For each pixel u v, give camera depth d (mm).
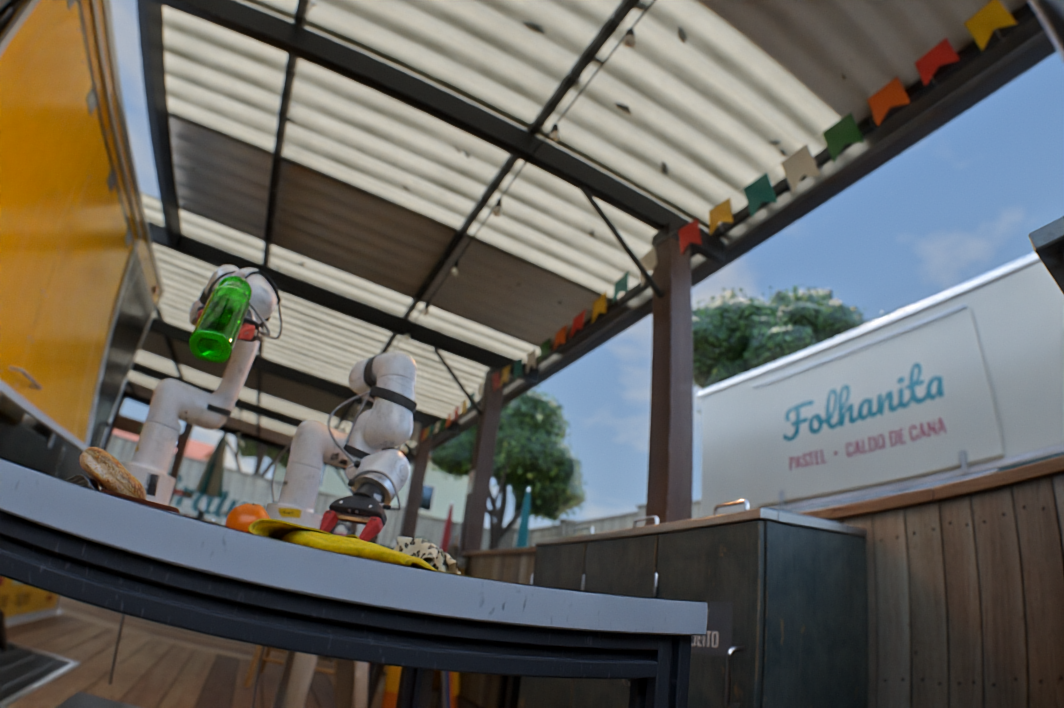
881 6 1661
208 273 4231
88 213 1886
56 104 1363
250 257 3876
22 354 1468
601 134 2490
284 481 1089
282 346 5348
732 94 2189
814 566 1133
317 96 2485
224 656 2851
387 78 2156
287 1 1997
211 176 3079
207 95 2506
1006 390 2640
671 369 2323
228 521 613
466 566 3748
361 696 1654
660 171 2644
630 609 456
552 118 2485
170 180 2935
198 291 4573
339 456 1186
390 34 2141
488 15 2029
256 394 6983
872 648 1158
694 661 1109
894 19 1689
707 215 2899
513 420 13272
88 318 2101
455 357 4996
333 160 2858
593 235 3168
